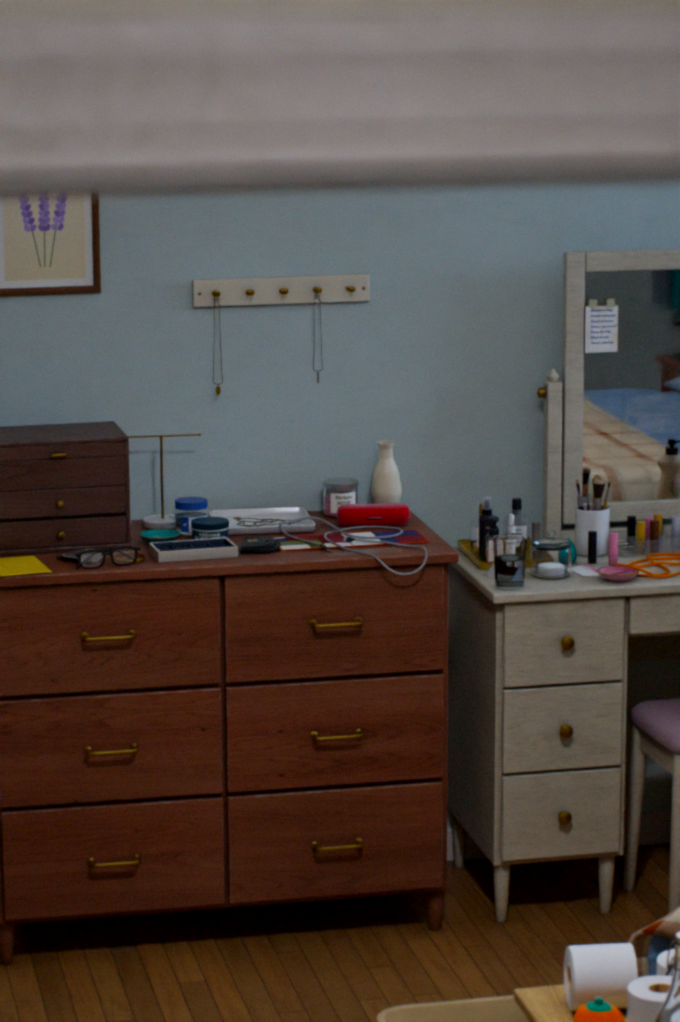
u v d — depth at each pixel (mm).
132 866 5641
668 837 6399
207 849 5668
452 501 6128
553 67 1179
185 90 1151
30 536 5634
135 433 5946
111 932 5855
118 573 5492
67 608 5501
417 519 5952
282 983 5564
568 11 1184
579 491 6016
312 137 1170
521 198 6018
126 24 1134
